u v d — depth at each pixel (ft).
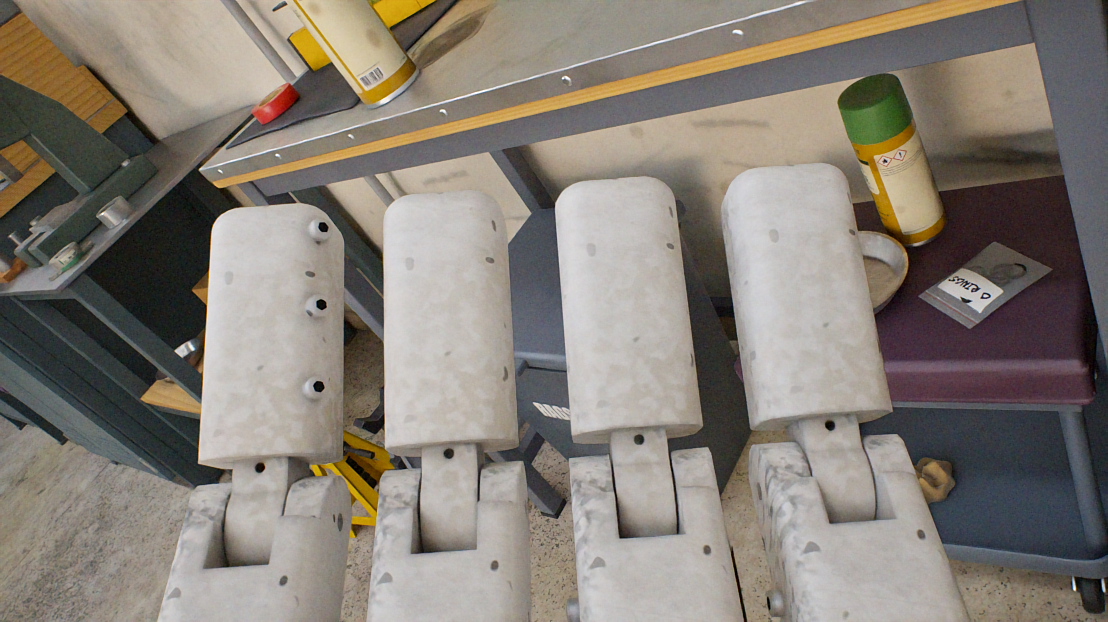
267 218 0.299
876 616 0.233
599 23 2.127
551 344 3.572
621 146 4.406
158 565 6.944
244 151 3.278
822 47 1.738
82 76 6.617
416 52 2.950
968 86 3.212
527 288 4.018
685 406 0.275
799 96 3.623
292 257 0.294
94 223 5.575
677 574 0.245
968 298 2.682
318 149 2.889
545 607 4.488
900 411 3.858
